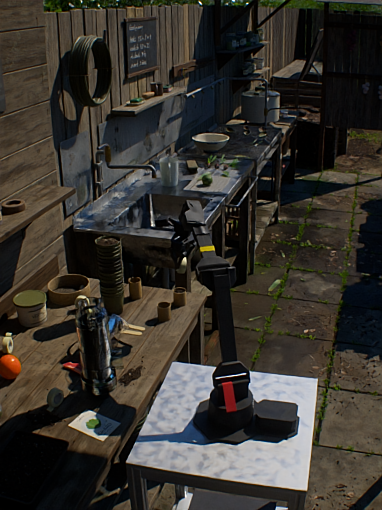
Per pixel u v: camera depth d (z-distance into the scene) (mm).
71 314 2108
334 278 4070
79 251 2723
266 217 4614
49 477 1299
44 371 1779
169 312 2046
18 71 1986
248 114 4991
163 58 3621
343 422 2665
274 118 4999
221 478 1382
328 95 6166
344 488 2274
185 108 4148
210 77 4681
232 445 1492
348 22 5756
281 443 1492
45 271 2307
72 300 2168
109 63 2635
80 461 1414
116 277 2020
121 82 3058
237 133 4622
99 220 2769
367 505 2176
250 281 4056
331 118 6264
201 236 1693
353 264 4274
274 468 1407
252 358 3193
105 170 2997
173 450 1479
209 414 1565
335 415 2716
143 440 1516
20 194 2096
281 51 8140
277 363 3142
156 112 3600
